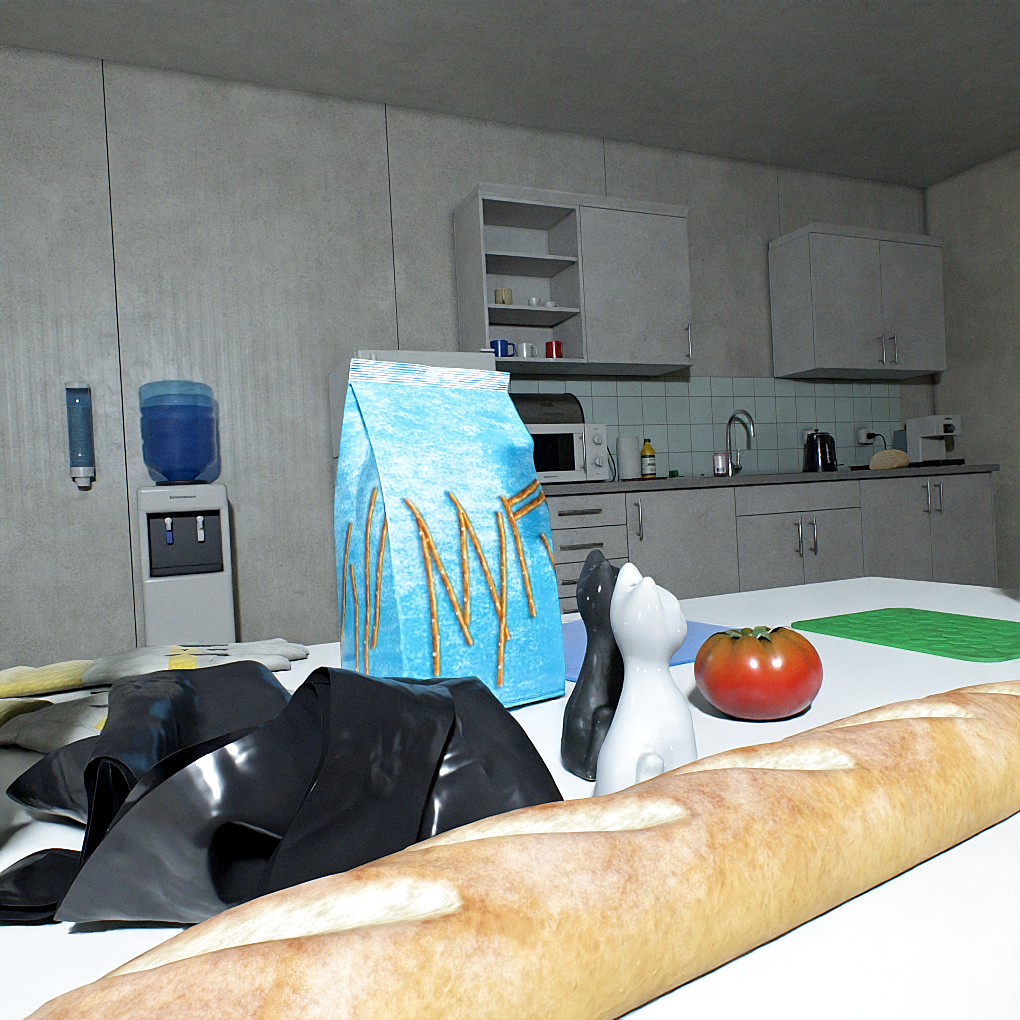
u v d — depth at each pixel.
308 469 3.416
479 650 0.510
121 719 0.309
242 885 0.271
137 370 3.149
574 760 0.398
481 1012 0.186
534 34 3.096
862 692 0.531
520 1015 0.191
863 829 0.266
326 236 3.458
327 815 0.271
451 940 0.190
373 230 3.543
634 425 4.083
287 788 0.267
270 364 3.357
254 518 3.324
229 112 3.300
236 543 3.294
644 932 0.213
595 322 3.622
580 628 0.830
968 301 4.739
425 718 0.311
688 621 0.836
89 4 2.773
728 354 4.341
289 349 3.389
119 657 0.698
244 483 3.309
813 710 0.495
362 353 2.873
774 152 4.326
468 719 0.356
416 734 0.307
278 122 3.380
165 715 0.327
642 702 0.331
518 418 0.588
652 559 3.439
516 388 3.814
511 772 0.336
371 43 3.099
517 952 0.194
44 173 3.025
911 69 3.517
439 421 0.548
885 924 0.255
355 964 0.179
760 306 4.435
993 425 4.636
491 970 0.190
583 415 3.578
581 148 3.979
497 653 0.520
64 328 3.047
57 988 0.244
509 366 3.590
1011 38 3.307
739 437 4.358
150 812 0.255
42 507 3.011
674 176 4.207
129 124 3.146
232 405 3.293
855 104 3.819
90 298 3.084
